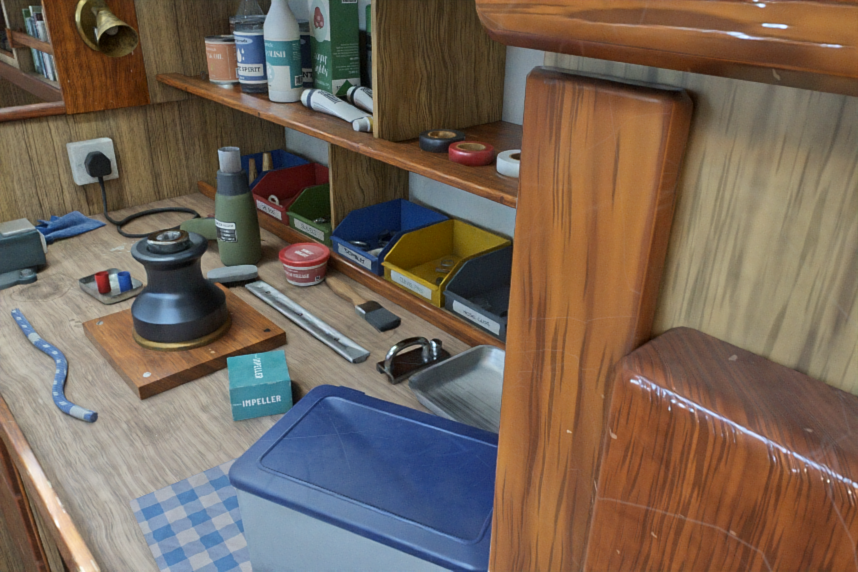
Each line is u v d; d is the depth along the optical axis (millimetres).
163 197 1588
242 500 593
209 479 763
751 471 76
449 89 1072
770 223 84
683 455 83
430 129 1074
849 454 71
